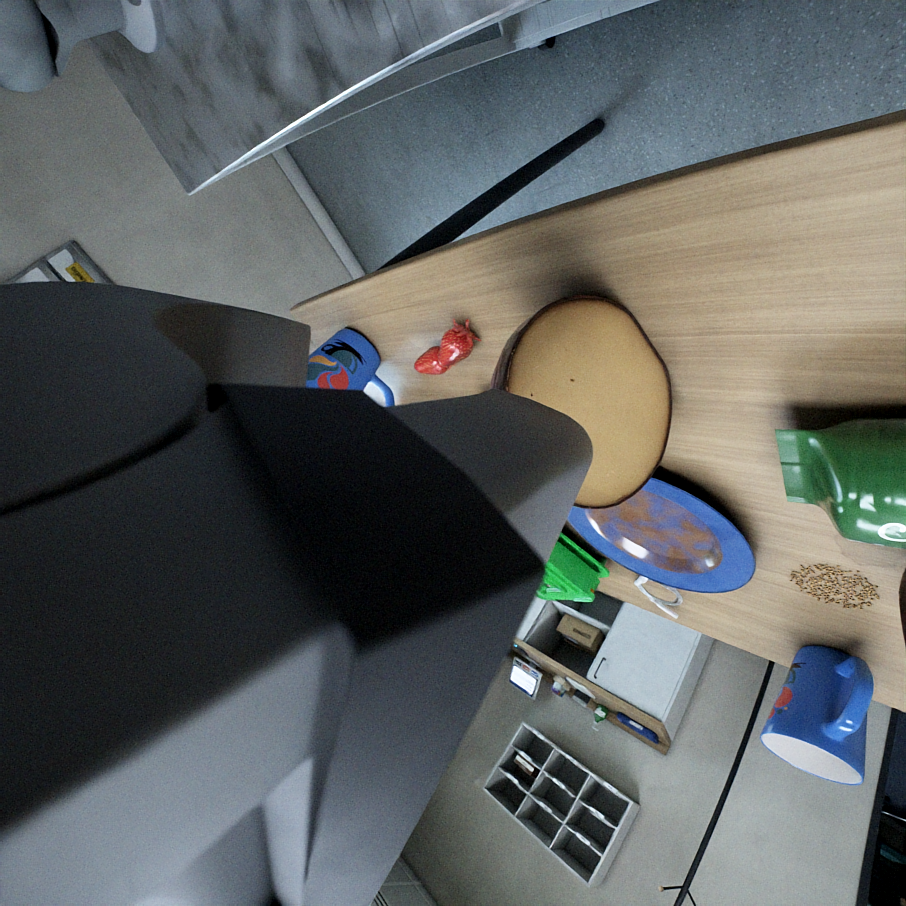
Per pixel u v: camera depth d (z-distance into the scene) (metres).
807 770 0.337
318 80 0.232
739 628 0.445
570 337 0.222
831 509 0.184
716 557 0.351
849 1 0.545
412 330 0.406
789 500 0.232
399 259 0.613
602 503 0.232
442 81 1.090
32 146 1.113
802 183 0.142
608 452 0.234
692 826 1.928
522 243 0.251
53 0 0.211
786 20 0.604
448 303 0.340
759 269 0.177
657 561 0.426
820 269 0.160
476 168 1.258
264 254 1.740
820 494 0.200
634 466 0.242
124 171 1.317
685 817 1.974
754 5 0.614
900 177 0.120
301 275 1.874
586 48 0.832
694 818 1.951
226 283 1.654
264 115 0.283
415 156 1.356
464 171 1.292
